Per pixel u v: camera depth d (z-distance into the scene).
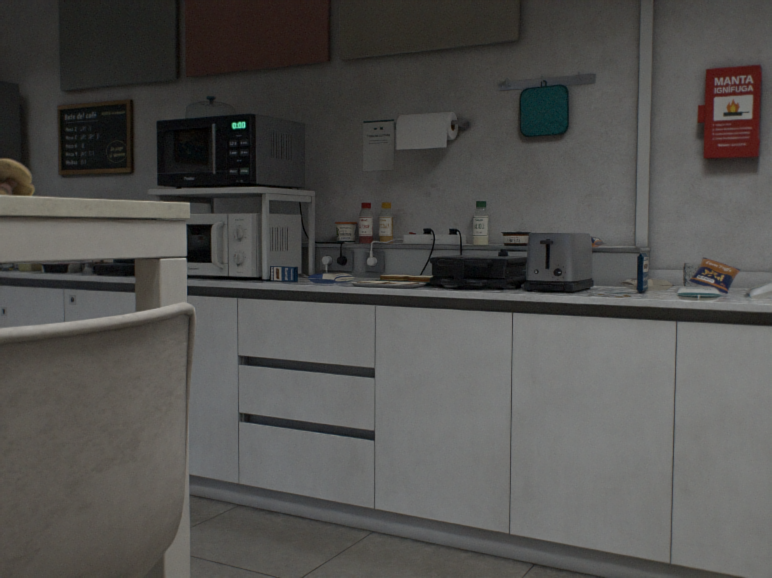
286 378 3.097
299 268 3.510
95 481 0.738
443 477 2.811
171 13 4.002
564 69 3.151
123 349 0.752
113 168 4.272
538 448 2.646
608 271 2.944
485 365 2.717
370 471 2.946
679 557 2.457
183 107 4.045
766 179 2.842
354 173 3.610
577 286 2.703
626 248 2.905
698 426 2.412
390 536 2.957
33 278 3.698
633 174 3.051
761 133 2.842
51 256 0.869
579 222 3.155
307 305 3.035
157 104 4.123
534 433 2.650
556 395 2.609
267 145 3.265
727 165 2.898
